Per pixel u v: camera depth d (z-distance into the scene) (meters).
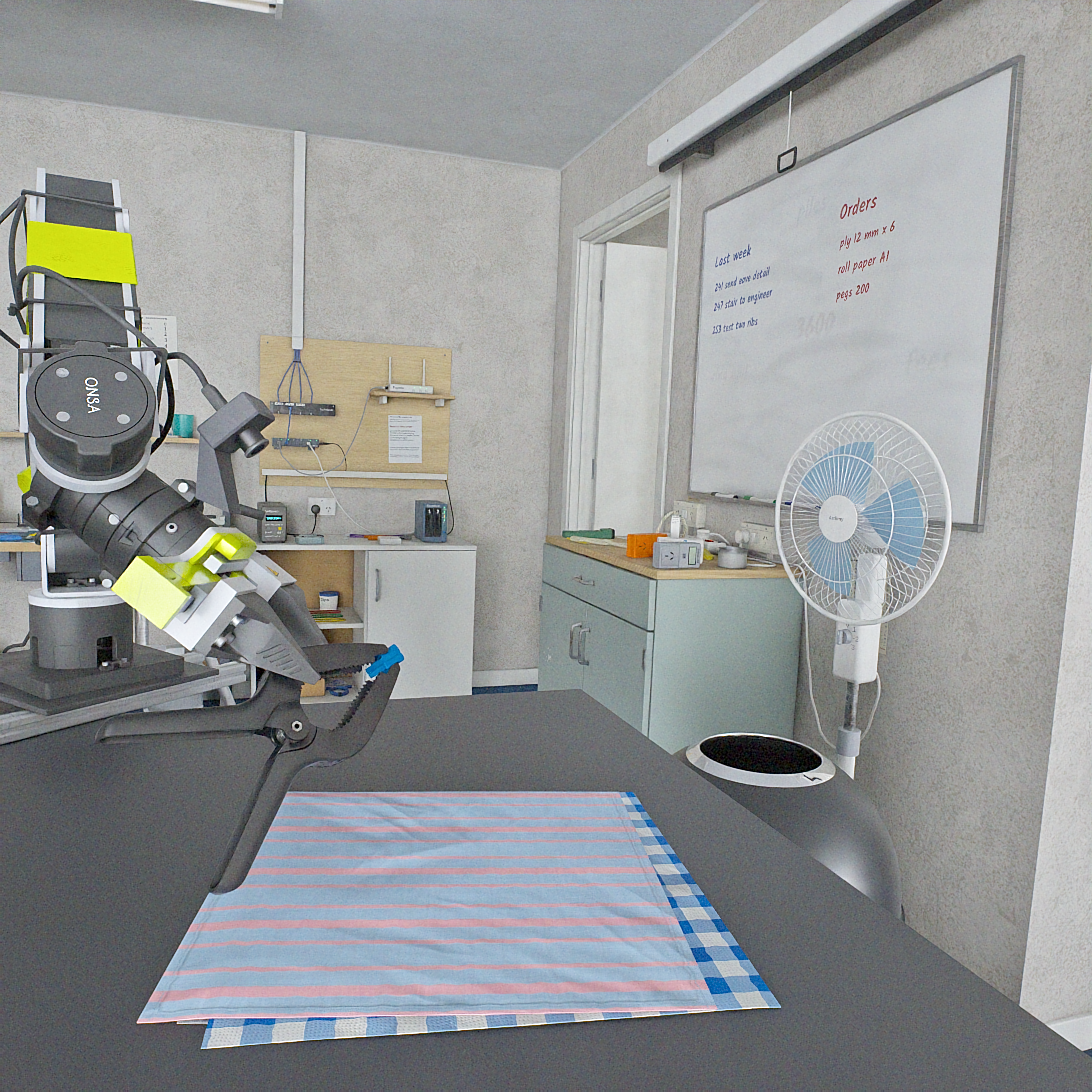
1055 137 1.564
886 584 1.986
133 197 3.467
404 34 2.720
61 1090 0.355
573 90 3.101
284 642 0.492
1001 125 1.664
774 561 2.360
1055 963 1.653
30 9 2.621
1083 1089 0.378
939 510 1.821
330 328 3.769
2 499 3.446
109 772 0.696
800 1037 0.408
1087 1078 0.385
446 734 0.824
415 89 3.145
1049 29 1.572
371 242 3.780
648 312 3.856
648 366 3.885
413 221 3.826
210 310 3.608
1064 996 1.673
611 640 2.337
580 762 0.763
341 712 0.877
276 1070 0.373
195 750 0.753
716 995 0.435
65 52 2.919
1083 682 1.585
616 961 0.459
